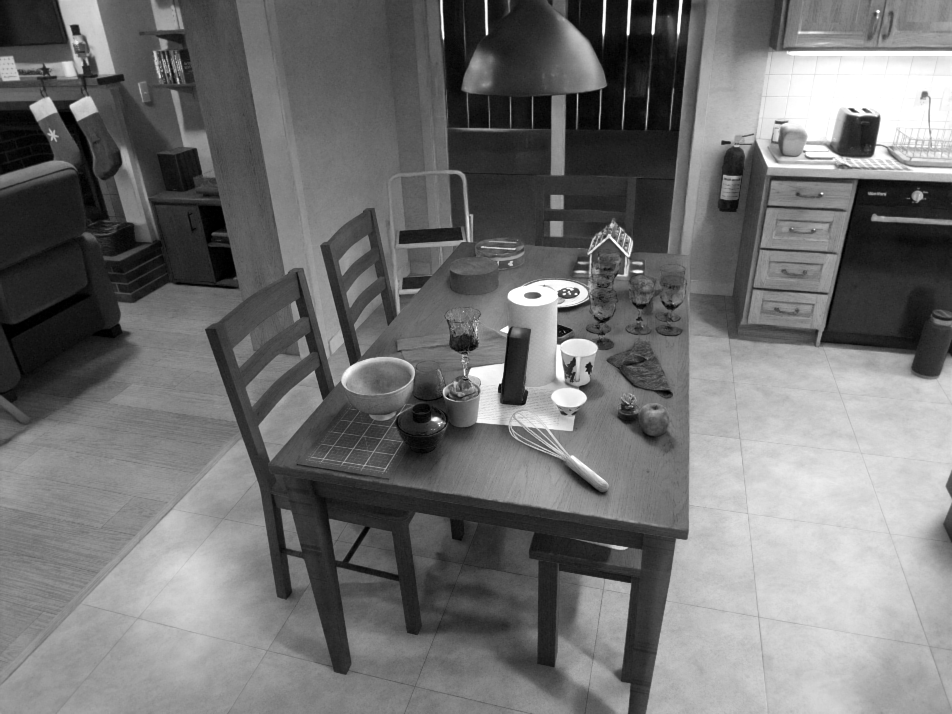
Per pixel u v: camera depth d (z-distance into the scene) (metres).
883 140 3.378
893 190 2.921
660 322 2.025
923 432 2.716
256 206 3.158
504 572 2.154
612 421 1.576
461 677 1.827
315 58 3.080
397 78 3.915
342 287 2.253
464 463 1.458
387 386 1.670
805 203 3.042
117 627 2.012
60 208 3.225
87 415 3.078
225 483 2.606
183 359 3.530
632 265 2.432
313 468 1.462
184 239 4.282
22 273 3.101
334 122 3.314
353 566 1.926
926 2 2.813
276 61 2.765
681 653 1.864
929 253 3.003
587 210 2.880
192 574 2.193
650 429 1.487
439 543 2.280
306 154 3.090
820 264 3.152
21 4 3.765
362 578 2.154
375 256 2.549
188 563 2.238
